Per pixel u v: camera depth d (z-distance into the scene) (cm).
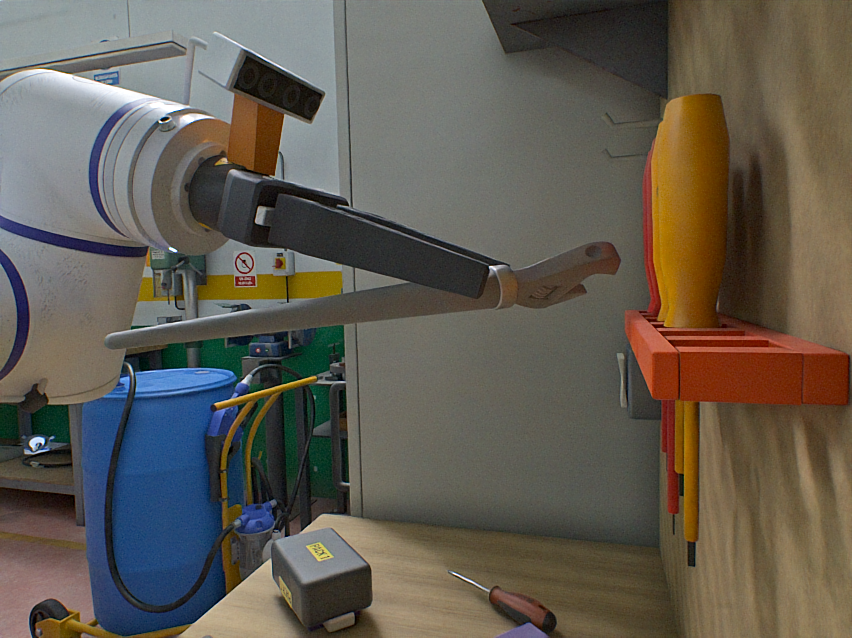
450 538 75.7
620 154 70.7
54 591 237.5
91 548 191.0
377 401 82.4
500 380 77.0
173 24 339.8
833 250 17.3
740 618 29.3
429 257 30.7
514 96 73.8
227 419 193.4
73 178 37.3
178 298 352.6
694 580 44.1
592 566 67.4
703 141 23.9
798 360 16.5
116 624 188.6
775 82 23.0
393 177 79.3
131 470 183.2
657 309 32.1
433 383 79.7
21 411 385.0
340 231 31.6
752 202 26.6
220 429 190.6
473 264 30.2
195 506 191.0
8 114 38.8
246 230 32.2
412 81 77.6
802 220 20.0
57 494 349.7
